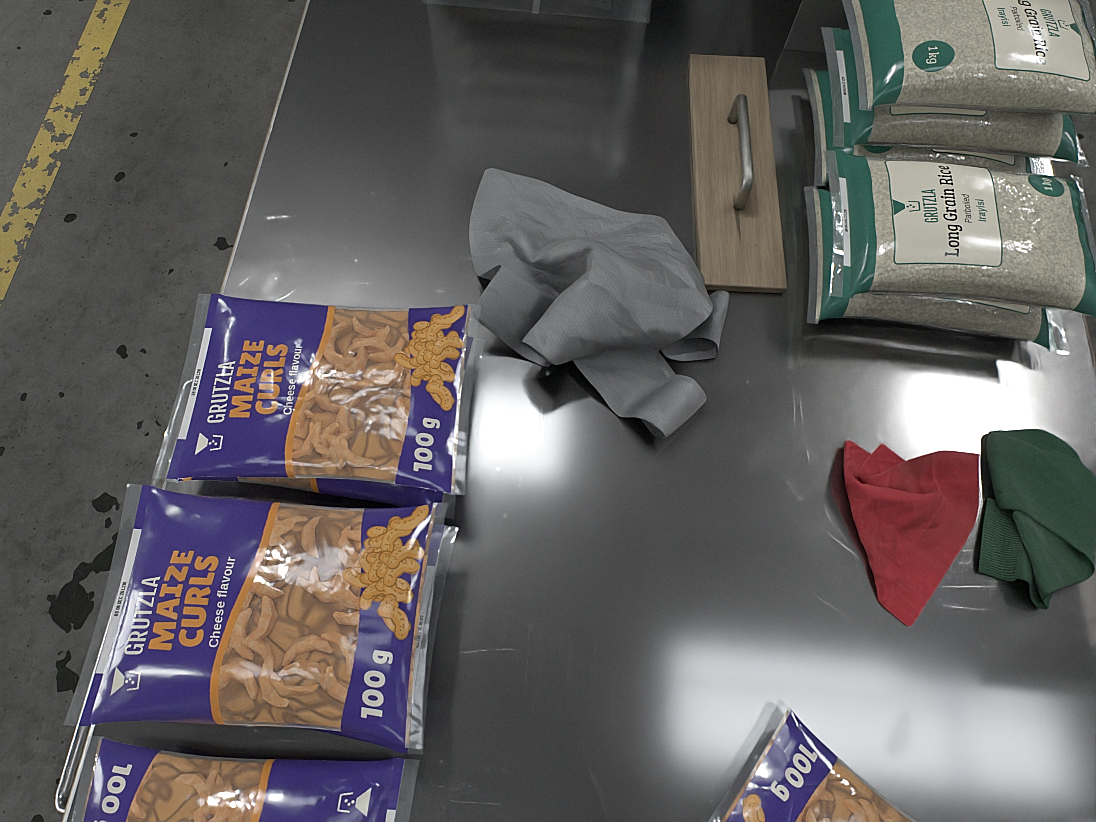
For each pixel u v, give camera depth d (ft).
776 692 2.044
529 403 2.354
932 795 1.956
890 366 2.431
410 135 2.751
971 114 2.403
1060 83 2.252
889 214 2.256
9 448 4.585
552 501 2.235
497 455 2.287
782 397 2.381
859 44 2.552
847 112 2.515
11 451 4.578
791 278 2.551
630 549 2.185
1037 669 2.082
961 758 1.991
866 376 2.416
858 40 2.561
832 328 2.481
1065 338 2.485
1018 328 2.382
